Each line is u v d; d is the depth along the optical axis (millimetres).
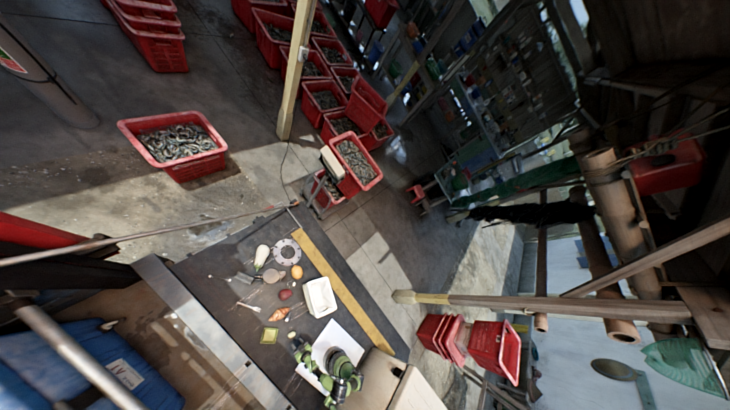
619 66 1688
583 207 1432
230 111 1868
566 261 4702
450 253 3493
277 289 1014
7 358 393
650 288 923
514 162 3938
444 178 3008
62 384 437
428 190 3578
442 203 3800
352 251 2266
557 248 5207
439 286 3053
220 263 902
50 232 479
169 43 1483
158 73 1605
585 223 1665
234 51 2058
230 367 829
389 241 2666
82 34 1396
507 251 5157
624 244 886
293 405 935
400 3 5313
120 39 1517
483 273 4032
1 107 1114
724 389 736
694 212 1071
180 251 1397
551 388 2990
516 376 1709
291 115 1844
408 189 3144
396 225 2838
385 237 2642
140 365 663
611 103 2373
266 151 1974
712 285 803
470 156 4260
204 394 765
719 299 764
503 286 4436
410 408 836
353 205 2459
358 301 1276
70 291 568
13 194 1062
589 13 1644
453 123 4342
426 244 3143
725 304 744
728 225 638
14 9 1239
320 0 3204
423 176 3178
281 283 1033
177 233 1413
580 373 2931
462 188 3144
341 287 1224
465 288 3478
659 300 856
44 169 1142
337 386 616
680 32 1028
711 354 991
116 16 1410
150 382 643
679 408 2199
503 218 2159
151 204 1373
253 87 2077
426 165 3825
